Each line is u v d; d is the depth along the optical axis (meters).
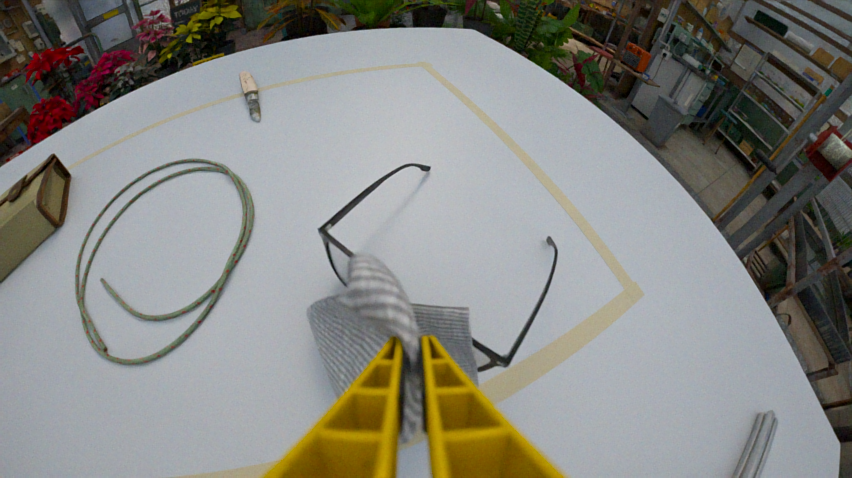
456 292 0.213
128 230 0.205
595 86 1.341
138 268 0.185
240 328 0.175
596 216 0.281
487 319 0.202
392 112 0.355
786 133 1.825
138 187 0.241
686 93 1.985
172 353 0.152
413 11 1.265
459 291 0.214
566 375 0.179
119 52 0.656
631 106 2.682
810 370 0.777
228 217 0.231
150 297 0.173
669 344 0.195
